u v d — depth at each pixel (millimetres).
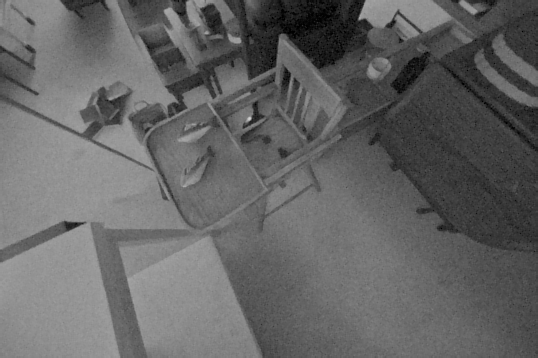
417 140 947
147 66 1628
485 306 1088
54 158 1348
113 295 323
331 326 1049
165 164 532
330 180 1320
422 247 1186
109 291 319
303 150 569
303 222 1226
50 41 1707
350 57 1688
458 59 698
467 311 1079
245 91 619
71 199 1256
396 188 1307
